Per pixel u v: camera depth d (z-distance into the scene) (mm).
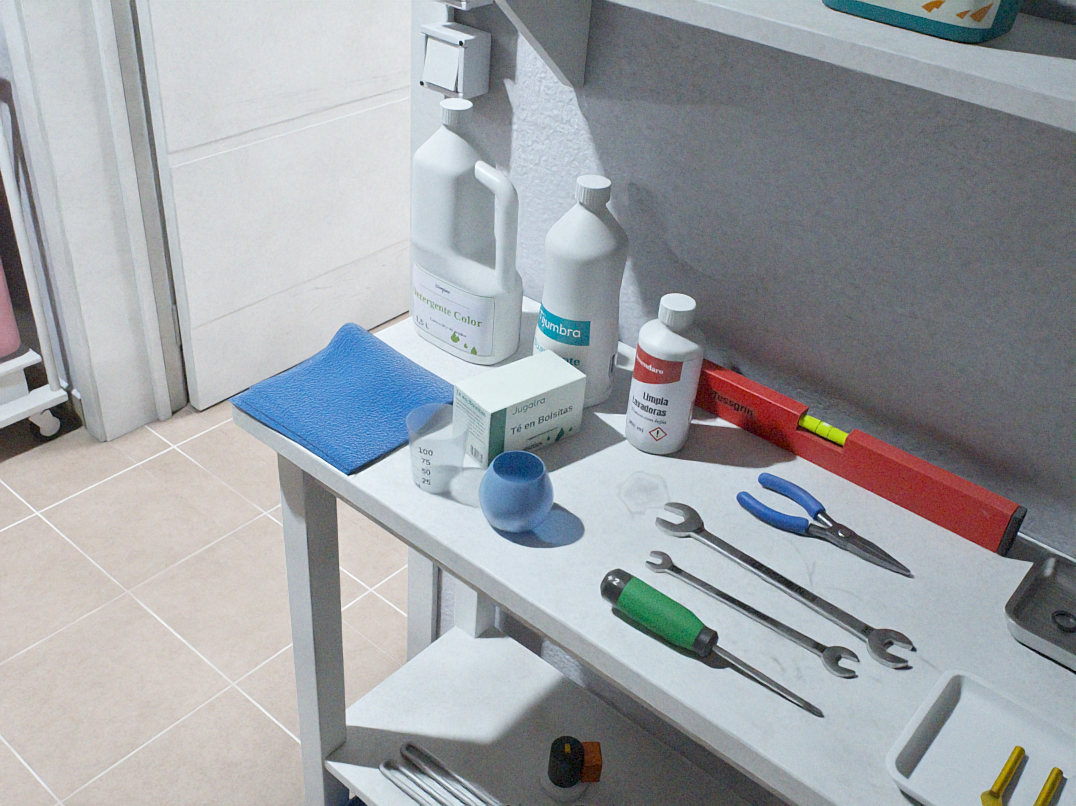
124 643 1914
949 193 933
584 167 1186
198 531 2169
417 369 1132
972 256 942
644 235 1170
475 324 1158
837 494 1045
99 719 1776
